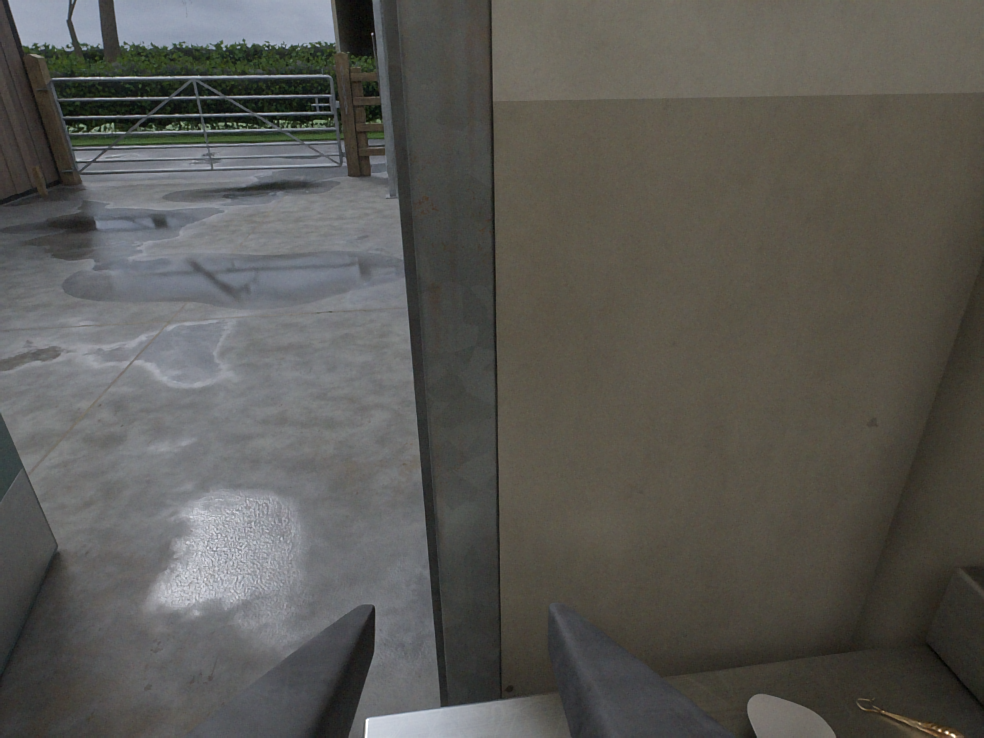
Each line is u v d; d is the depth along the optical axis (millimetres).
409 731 425
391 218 5650
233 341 3199
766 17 346
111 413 2554
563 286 400
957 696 445
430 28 325
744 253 407
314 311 3572
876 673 462
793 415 473
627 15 335
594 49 341
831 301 433
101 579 1734
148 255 4637
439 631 706
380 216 5723
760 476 496
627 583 529
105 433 2416
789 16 347
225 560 1796
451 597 508
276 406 2593
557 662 140
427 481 612
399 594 1676
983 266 434
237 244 4894
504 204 371
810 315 435
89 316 3532
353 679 124
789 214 400
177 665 1485
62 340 3230
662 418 457
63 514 1985
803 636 594
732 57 352
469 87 340
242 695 104
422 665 1479
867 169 393
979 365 443
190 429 2437
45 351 3109
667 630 563
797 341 444
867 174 395
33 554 1682
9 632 1510
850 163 390
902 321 448
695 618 561
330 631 134
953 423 468
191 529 1916
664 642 569
